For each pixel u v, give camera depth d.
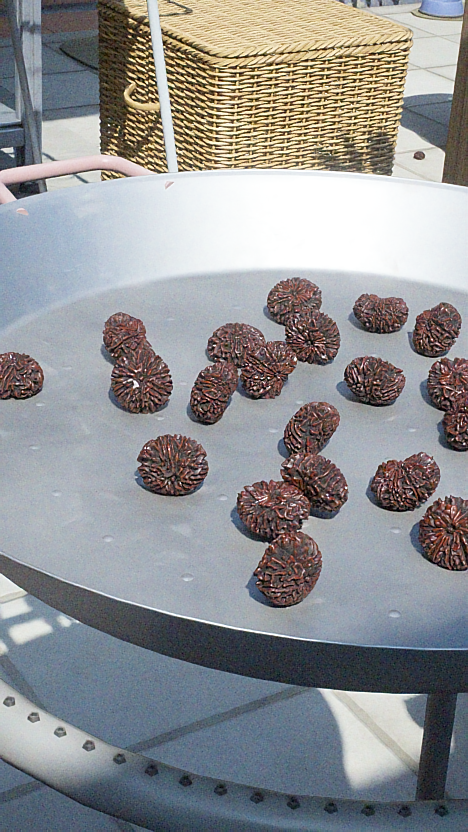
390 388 0.609
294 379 0.641
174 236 0.740
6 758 0.482
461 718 1.509
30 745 0.475
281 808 0.450
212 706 1.504
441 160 3.232
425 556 0.518
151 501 0.542
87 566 0.501
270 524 0.509
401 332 0.693
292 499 0.515
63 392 0.617
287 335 0.652
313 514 0.540
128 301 0.707
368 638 0.473
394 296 0.732
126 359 0.597
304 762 1.435
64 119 3.350
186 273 0.739
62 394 0.615
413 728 1.491
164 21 2.079
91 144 3.192
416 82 3.833
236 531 0.526
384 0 4.669
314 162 2.108
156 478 0.536
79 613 0.454
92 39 4.022
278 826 0.447
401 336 0.688
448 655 0.403
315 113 2.070
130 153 2.237
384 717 1.504
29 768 0.476
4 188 0.715
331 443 0.590
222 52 1.948
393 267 0.753
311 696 1.528
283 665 0.427
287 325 0.650
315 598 0.491
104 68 2.283
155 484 0.541
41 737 0.475
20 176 0.738
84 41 3.996
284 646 0.408
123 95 2.149
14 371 0.602
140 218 0.734
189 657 0.446
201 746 1.448
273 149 2.057
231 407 0.613
